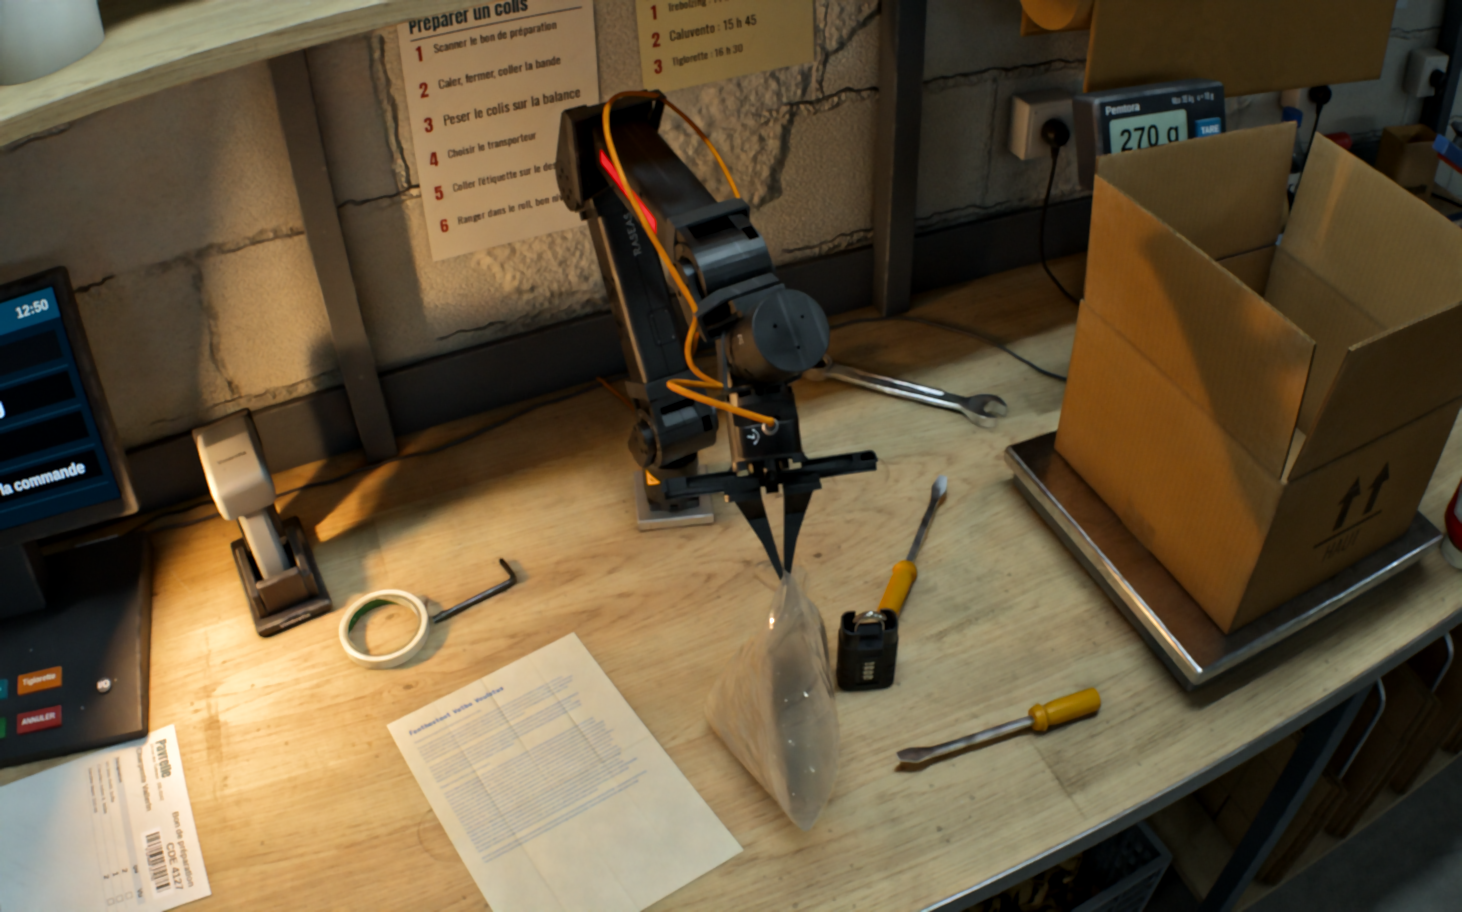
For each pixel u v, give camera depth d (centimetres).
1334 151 106.5
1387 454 94.8
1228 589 98.5
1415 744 156.3
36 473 98.7
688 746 101.0
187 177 105.2
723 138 130.2
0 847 88.1
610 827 94.4
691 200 93.6
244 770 97.8
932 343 146.5
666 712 103.9
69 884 86.2
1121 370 105.7
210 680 105.9
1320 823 157.0
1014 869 90.4
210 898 87.0
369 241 119.3
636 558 118.9
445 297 127.7
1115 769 97.3
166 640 109.7
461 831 93.8
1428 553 109.4
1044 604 112.7
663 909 88.4
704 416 115.9
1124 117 107.1
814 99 131.8
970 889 89.2
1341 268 109.3
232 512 105.2
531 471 129.4
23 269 101.6
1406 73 172.7
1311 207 111.3
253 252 113.7
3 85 70.9
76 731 97.7
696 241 89.1
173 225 107.5
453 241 123.6
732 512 123.8
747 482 88.8
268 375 123.4
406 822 94.4
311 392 127.3
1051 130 141.3
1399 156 162.8
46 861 87.7
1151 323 98.6
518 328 134.5
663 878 90.6
